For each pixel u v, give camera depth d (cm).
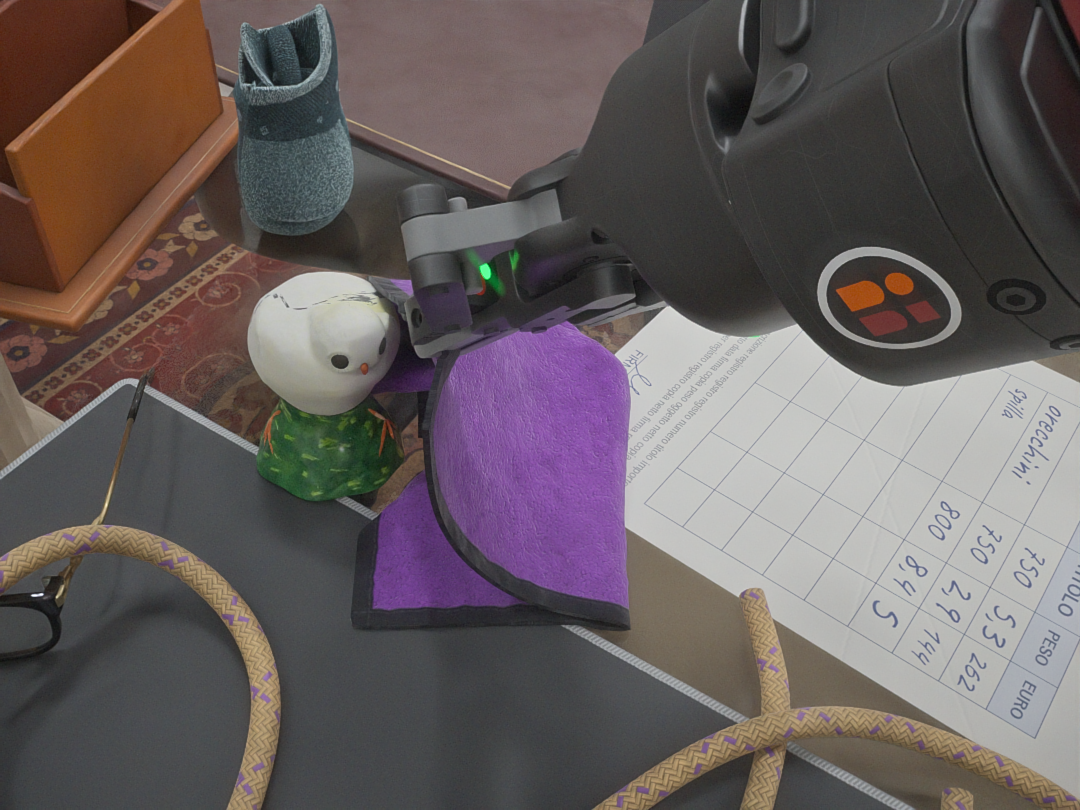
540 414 41.7
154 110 53.4
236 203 99.0
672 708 35.8
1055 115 14.1
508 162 58.8
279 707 34.4
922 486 43.9
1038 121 13.9
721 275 21.8
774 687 35.5
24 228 46.2
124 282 166.1
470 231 24.3
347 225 97.7
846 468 44.5
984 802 36.1
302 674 36.0
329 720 34.8
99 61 55.2
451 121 61.6
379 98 63.1
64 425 43.5
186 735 34.2
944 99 14.1
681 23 22.2
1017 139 13.8
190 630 37.0
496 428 39.1
